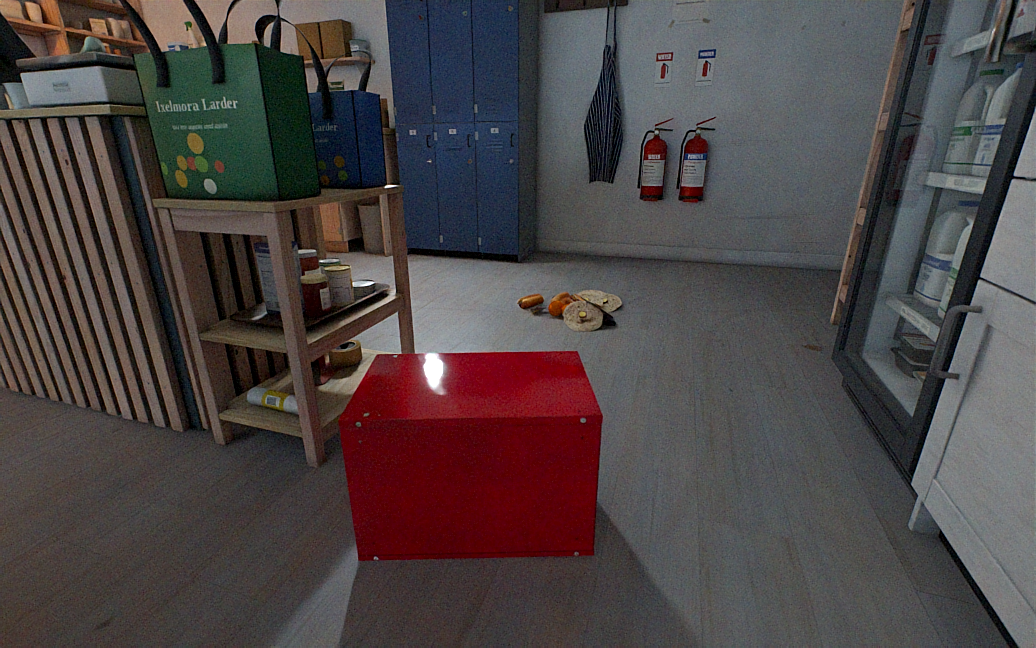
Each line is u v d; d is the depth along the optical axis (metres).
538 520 0.916
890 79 1.818
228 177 1.028
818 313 2.300
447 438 0.851
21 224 1.296
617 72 3.147
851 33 2.698
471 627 0.824
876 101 2.757
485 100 3.053
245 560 0.946
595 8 3.072
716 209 3.212
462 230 3.395
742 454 1.257
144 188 1.144
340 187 1.338
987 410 0.789
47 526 1.036
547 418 0.841
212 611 0.842
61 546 0.984
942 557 0.939
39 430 1.393
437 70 3.093
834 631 0.798
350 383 1.439
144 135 1.124
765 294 2.599
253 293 1.464
